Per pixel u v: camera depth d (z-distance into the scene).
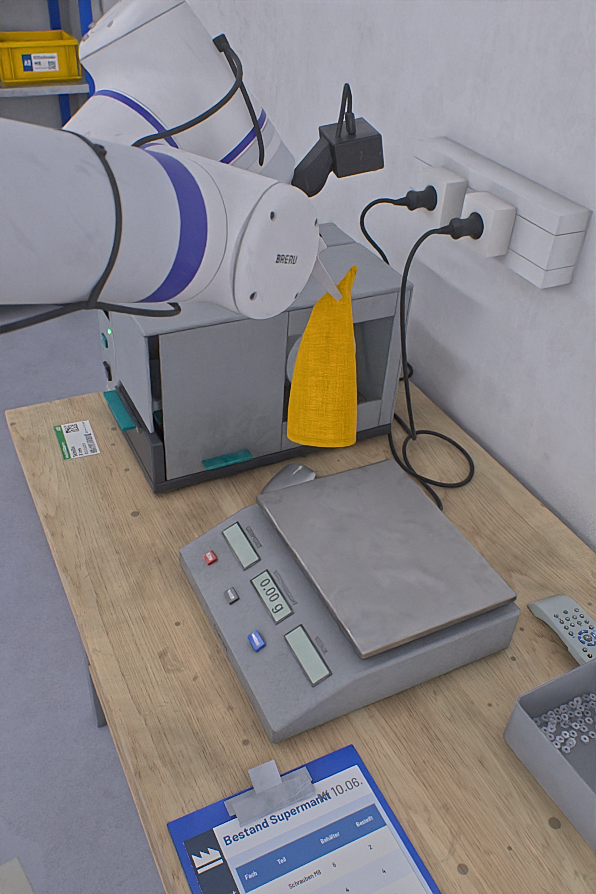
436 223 1.265
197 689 0.980
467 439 1.432
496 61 1.204
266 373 1.210
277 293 0.585
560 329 1.214
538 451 1.325
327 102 1.676
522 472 1.376
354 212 1.680
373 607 0.958
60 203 0.409
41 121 3.645
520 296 1.277
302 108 1.778
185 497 1.263
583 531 1.271
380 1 1.430
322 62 1.657
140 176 0.463
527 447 1.348
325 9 1.599
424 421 1.469
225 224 0.523
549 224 1.102
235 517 1.119
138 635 1.041
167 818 0.850
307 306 1.172
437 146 1.303
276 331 1.172
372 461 1.364
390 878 0.809
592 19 1.032
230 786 0.882
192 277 0.519
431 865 0.826
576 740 0.950
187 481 1.264
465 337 1.433
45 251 0.410
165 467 1.272
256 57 1.925
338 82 1.619
